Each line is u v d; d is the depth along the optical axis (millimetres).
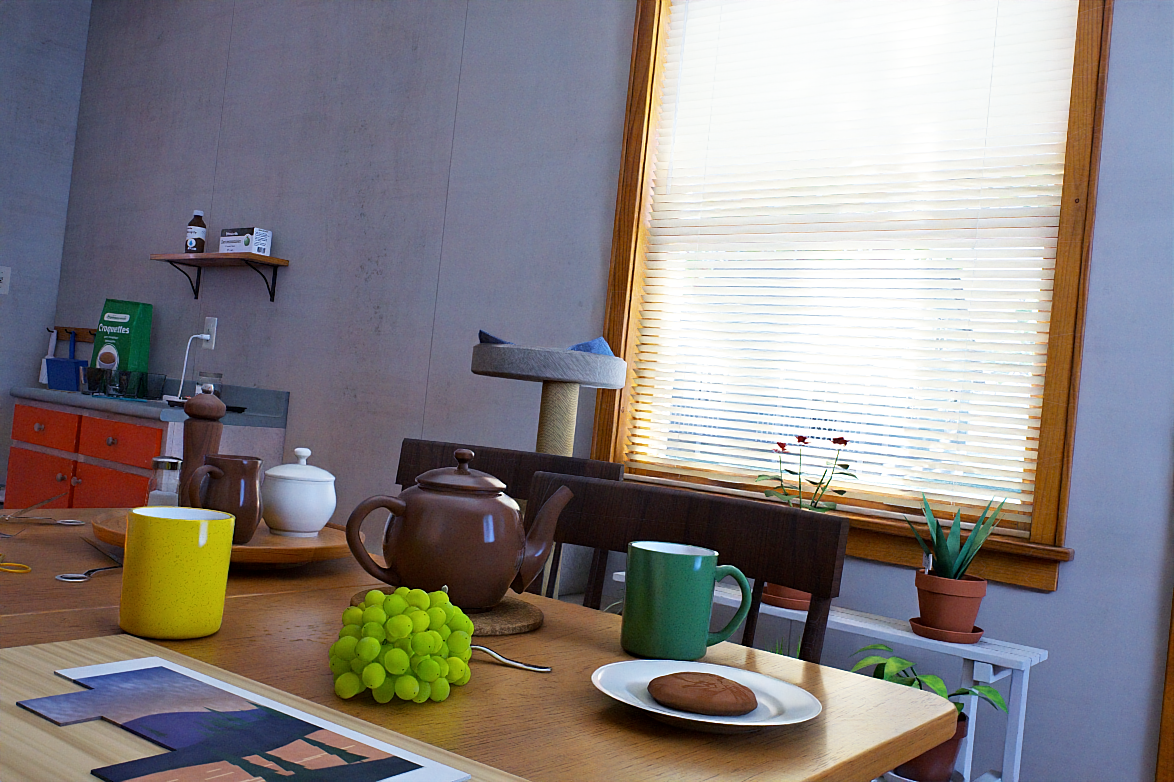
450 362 3044
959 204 2213
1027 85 2138
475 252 3017
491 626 974
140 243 4146
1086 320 2009
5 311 4368
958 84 2230
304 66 3581
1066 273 2023
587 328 2747
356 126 3386
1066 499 1989
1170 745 1854
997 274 2154
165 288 4008
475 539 991
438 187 3131
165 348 3975
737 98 2559
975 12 2216
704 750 700
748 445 2478
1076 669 1972
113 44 4407
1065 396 2007
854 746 743
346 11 3465
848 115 2382
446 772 587
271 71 3696
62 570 1069
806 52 2445
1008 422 2122
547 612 1115
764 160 2511
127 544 846
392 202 3251
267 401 3530
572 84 2843
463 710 734
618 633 1045
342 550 1204
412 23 3260
